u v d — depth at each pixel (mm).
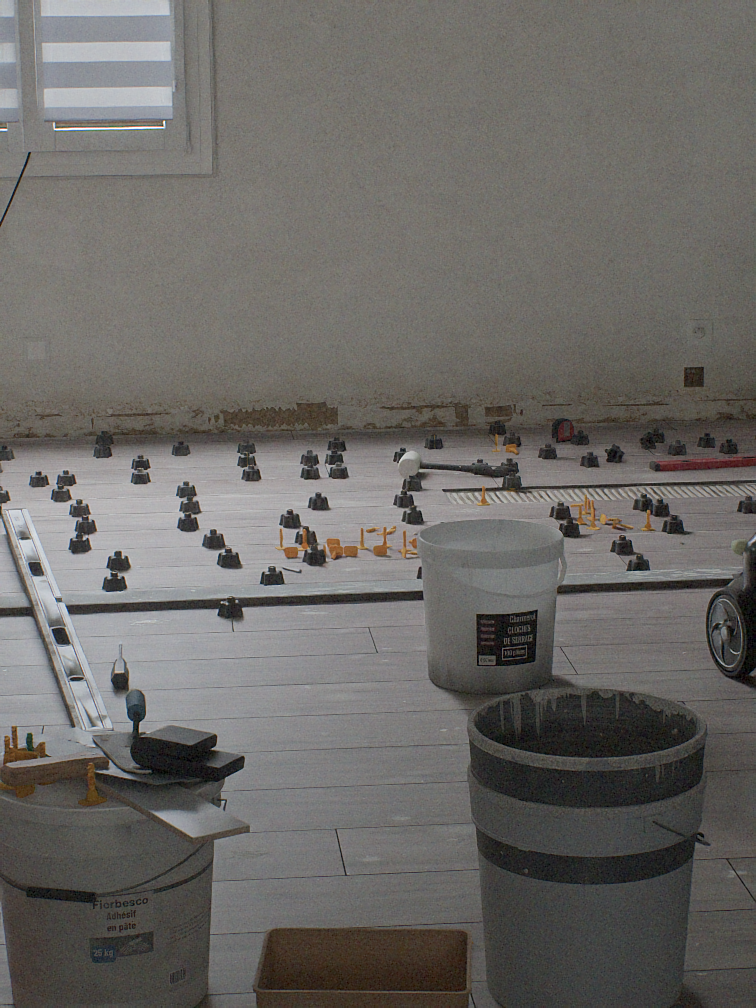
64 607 4825
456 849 3511
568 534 5622
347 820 3642
